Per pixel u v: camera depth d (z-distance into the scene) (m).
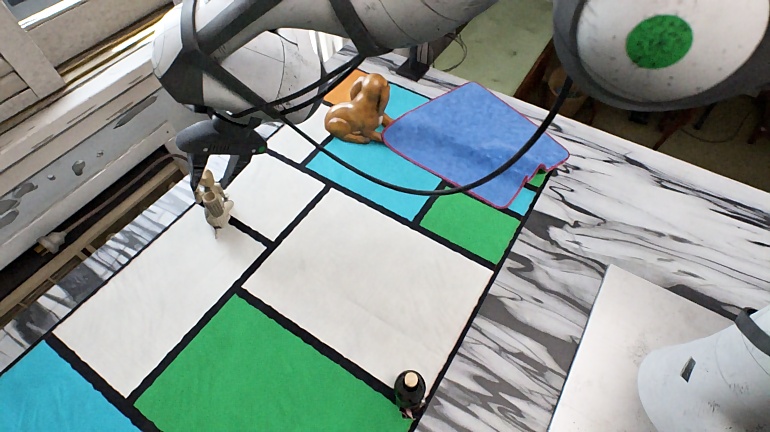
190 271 0.675
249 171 0.802
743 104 2.175
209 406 0.557
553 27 0.201
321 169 0.804
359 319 0.627
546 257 0.691
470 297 0.649
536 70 1.878
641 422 0.536
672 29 0.162
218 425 0.543
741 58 0.165
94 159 0.983
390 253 0.695
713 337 0.473
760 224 0.730
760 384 0.395
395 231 0.721
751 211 0.746
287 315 0.631
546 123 0.274
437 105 0.908
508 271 0.676
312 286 0.659
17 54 0.783
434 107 0.904
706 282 0.664
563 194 0.769
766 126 1.906
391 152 0.831
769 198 0.764
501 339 0.611
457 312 0.634
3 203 0.855
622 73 0.186
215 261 0.686
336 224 0.729
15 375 0.580
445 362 0.590
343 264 0.683
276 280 0.666
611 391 0.558
